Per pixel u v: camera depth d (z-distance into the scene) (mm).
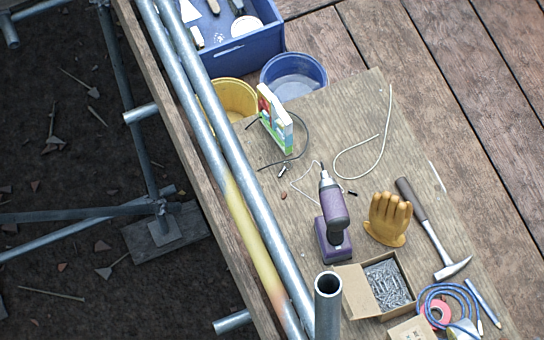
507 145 4375
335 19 4608
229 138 3182
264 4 4411
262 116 3496
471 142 4385
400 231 3309
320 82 4357
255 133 3531
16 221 5933
